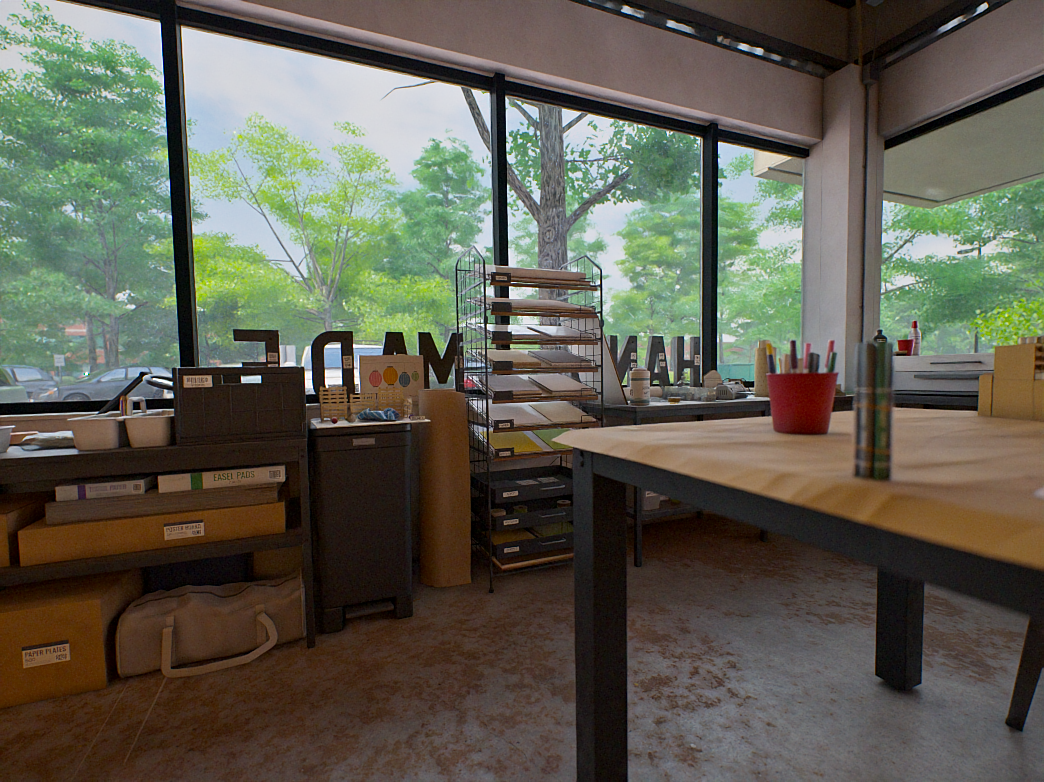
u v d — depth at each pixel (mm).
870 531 532
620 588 1104
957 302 22236
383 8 2536
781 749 1330
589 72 3007
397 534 2052
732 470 679
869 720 1433
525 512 2369
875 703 1505
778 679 1631
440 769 1284
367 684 1646
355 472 1971
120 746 1386
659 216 36431
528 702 1540
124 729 1454
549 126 6634
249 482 1862
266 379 1797
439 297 22431
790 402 979
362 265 26985
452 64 2786
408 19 2585
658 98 3208
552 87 3028
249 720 1482
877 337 3279
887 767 1263
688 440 928
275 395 1814
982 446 794
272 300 21971
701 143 3549
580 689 1149
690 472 725
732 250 36612
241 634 1814
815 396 958
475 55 2731
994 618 1998
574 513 1143
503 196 2889
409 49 2657
